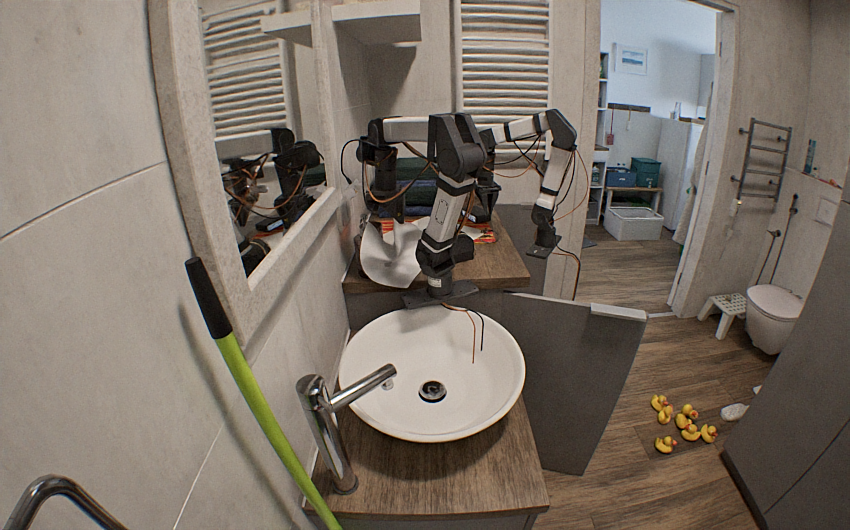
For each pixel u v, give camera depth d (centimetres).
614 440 139.3
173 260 31.2
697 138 299.7
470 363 86.3
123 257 24.3
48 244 16.5
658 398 148.7
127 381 23.4
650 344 195.0
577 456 120.9
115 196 23.2
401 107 159.3
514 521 59.0
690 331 200.9
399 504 57.6
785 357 87.5
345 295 103.1
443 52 147.6
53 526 11.7
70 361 17.7
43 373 15.1
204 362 35.4
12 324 13.1
